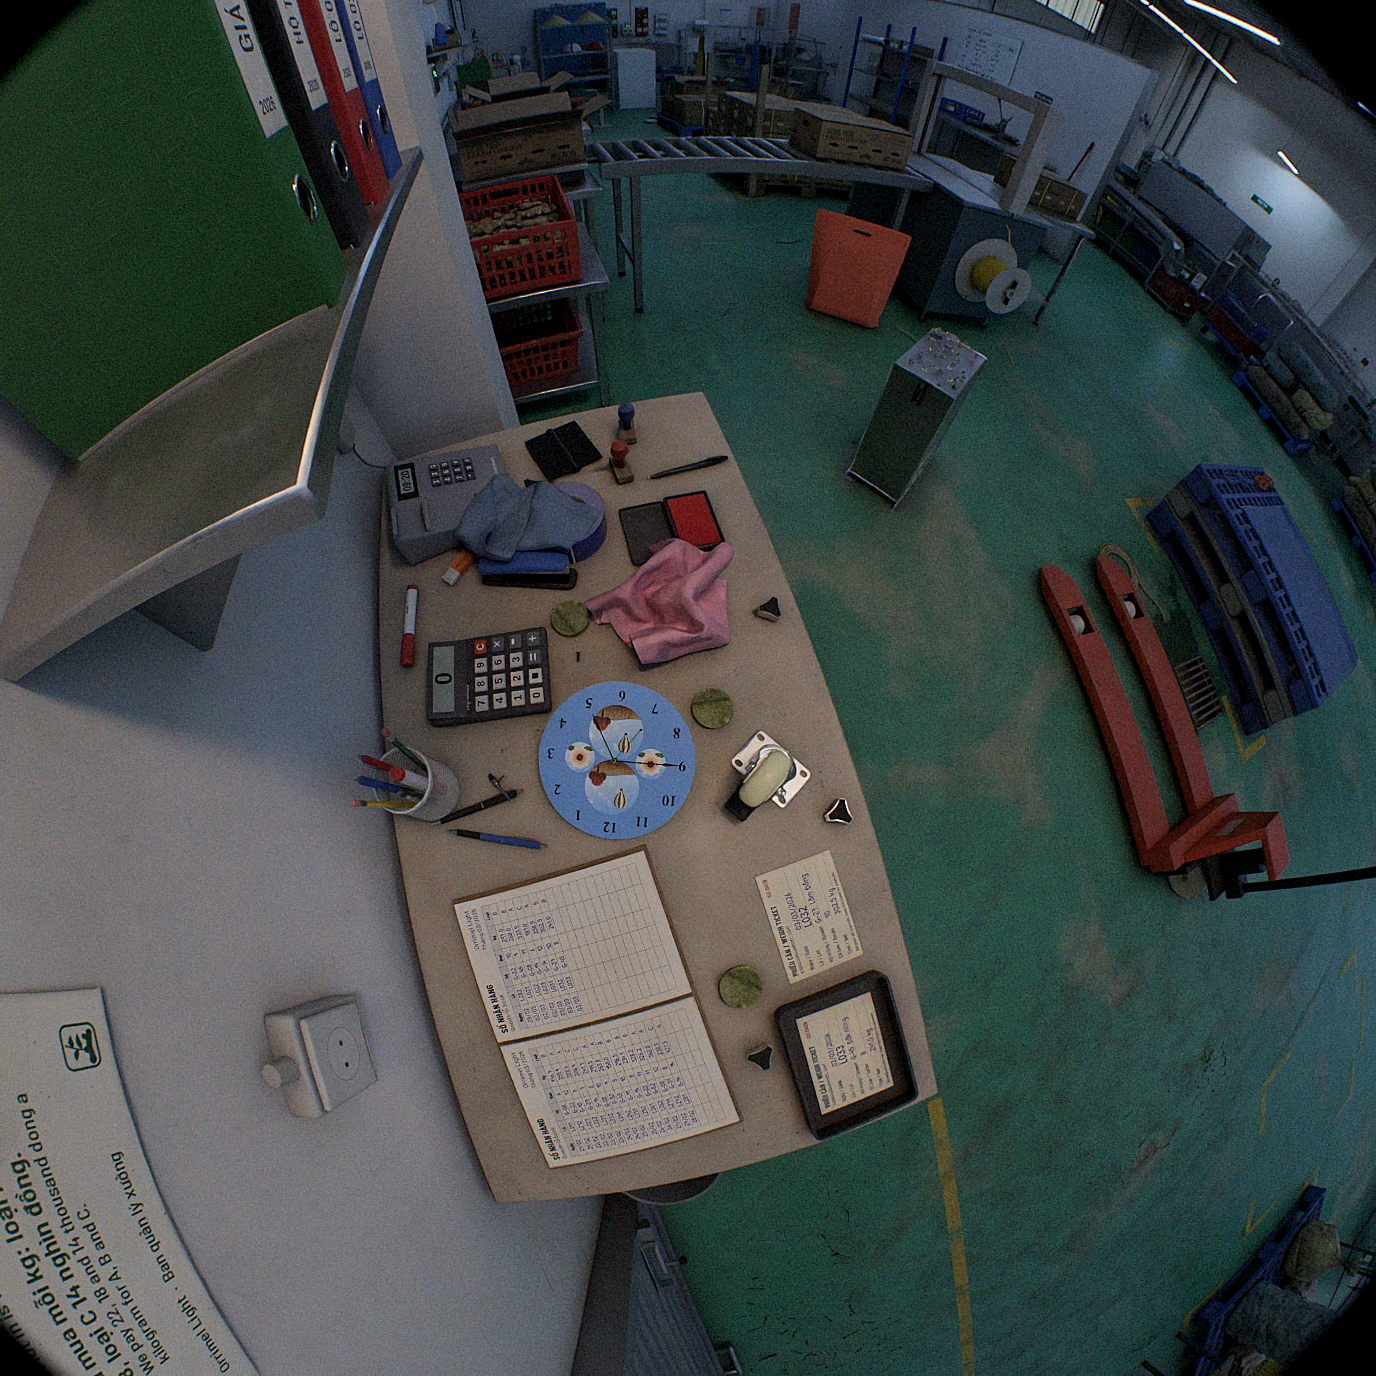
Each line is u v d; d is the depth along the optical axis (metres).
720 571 0.701
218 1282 0.110
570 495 0.761
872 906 0.620
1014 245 1.628
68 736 0.192
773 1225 0.998
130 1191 0.102
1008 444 1.891
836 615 1.587
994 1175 1.005
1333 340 2.998
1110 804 1.388
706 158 1.384
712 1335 0.836
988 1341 0.709
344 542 0.687
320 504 0.167
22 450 0.142
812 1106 0.531
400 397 0.827
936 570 1.652
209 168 0.092
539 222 1.232
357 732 0.637
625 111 4.062
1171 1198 0.824
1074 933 1.258
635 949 0.594
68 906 0.162
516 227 1.342
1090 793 1.402
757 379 1.944
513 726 0.693
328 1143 0.298
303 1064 0.293
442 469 0.780
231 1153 0.197
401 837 0.642
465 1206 0.434
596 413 0.880
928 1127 1.088
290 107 0.115
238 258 0.142
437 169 0.515
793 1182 1.049
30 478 0.154
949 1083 1.132
